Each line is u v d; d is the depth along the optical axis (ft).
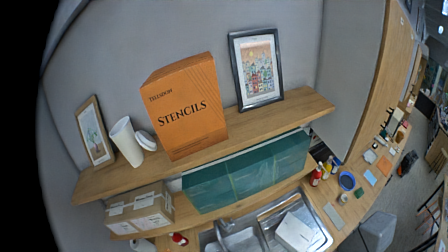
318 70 2.154
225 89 1.676
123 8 0.616
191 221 1.714
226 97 1.736
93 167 0.830
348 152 1.947
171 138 1.025
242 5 1.249
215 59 1.436
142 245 1.699
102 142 0.904
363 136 1.885
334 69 1.819
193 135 1.130
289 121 1.518
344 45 1.515
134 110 1.185
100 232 0.859
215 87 1.039
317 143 3.230
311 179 3.470
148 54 1.027
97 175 0.838
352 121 1.725
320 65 2.075
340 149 2.072
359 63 1.382
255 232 3.032
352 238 3.402
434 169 4.955
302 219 2.957
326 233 2.602
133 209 1.277
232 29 1.348
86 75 0.570
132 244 1.526
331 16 1.536
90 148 0.786
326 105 1.744
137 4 0.701
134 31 0.820
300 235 2.238
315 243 2.493
